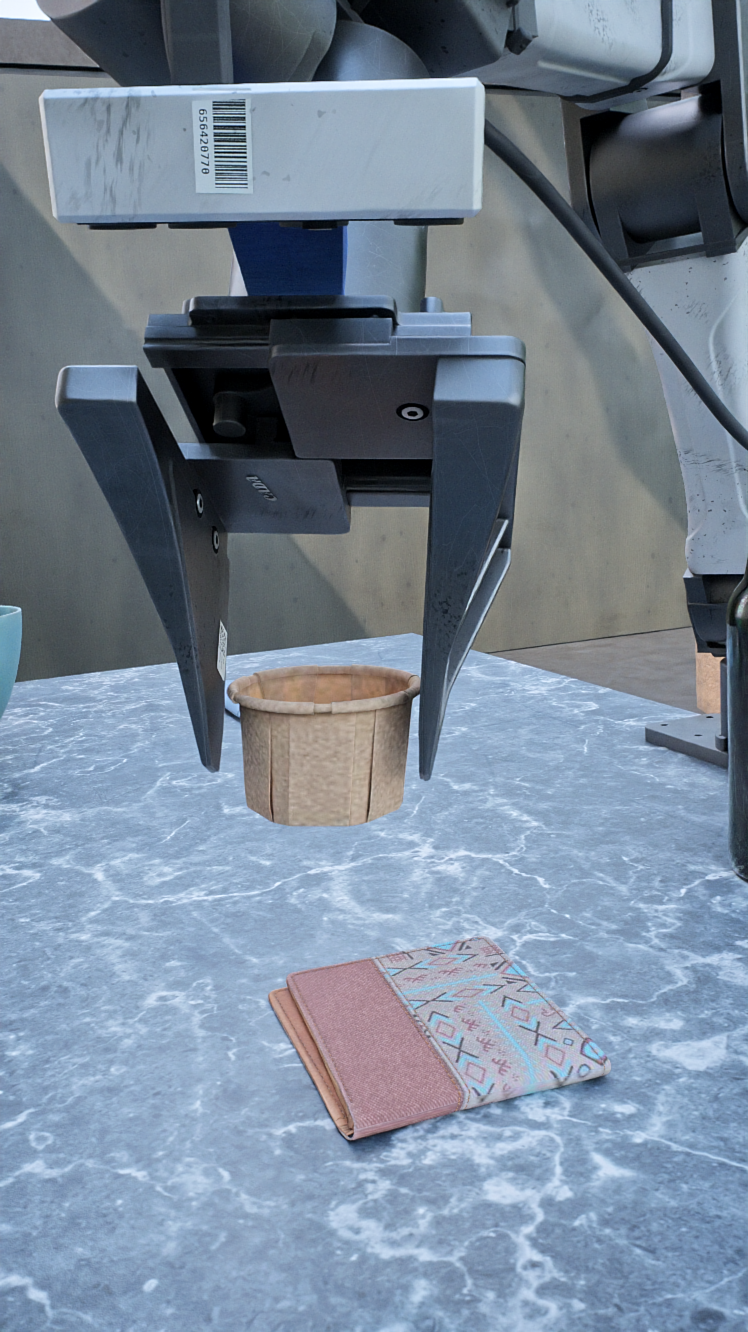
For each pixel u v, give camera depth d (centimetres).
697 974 43.3
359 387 26.5
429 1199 31.1
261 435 30.6
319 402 27.3
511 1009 40.2
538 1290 27.3
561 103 53.8
